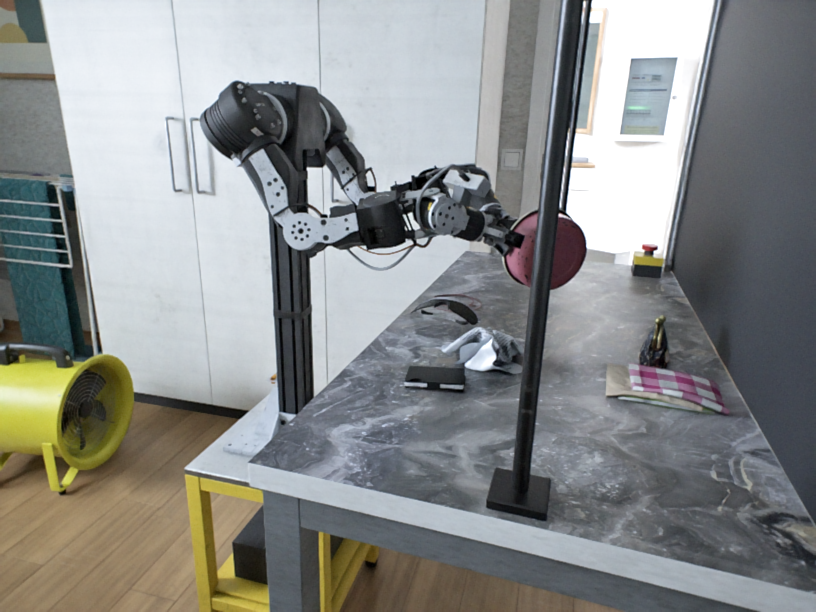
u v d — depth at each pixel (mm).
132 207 2072
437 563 1583
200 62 1831
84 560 1574
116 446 1992
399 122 1713
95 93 1971
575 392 820
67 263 2491
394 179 1770
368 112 1730
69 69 1970
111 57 1912
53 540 1646
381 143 1747
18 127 2803
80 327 2584
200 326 2152
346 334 1987
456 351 922
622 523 552
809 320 626
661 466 647
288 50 1740
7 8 2610
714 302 1037
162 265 2114
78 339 2607
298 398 1238
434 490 593
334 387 817
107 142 2017
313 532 692
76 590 1477
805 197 682
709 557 513
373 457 649
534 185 2204
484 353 869
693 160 1426
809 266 644
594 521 554
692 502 587
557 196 478
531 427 550
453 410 760
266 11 1724
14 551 1605
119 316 2245
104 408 2030
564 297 1278
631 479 621
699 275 1187
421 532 600
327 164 1211
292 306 1182
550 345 994
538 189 2215
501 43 1946
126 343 2277
